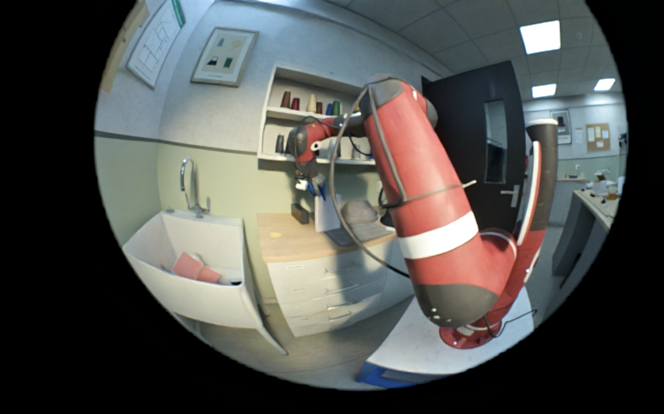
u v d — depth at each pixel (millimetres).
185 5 284
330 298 527
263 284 697
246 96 805
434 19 1206
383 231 763
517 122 887
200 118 642
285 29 922
